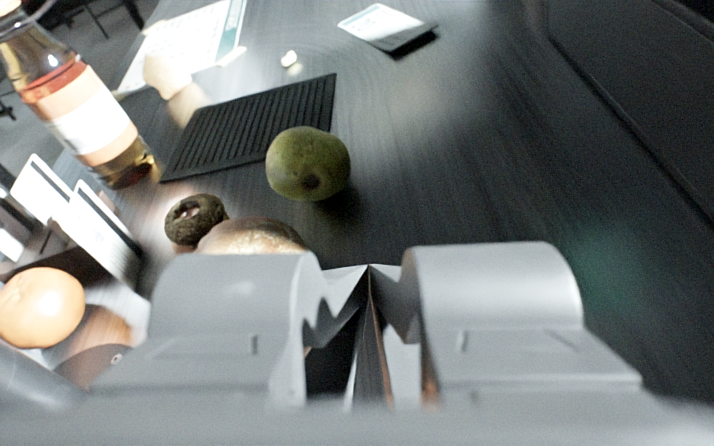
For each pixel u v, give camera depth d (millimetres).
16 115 3603
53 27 5280
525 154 360
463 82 453
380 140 427
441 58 496
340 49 584
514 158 360
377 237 345
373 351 282
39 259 405
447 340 54
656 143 311
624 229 289
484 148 378
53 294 348
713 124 249
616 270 272
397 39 549
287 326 58
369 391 266
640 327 246
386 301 95
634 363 235
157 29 874
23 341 340
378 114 458
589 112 371
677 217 284
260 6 792
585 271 278
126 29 4371
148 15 4477
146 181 501
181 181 480
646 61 297
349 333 109
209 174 473
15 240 420
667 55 274
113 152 472
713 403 214
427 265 60
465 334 57
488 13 535
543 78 420
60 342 368
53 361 356
